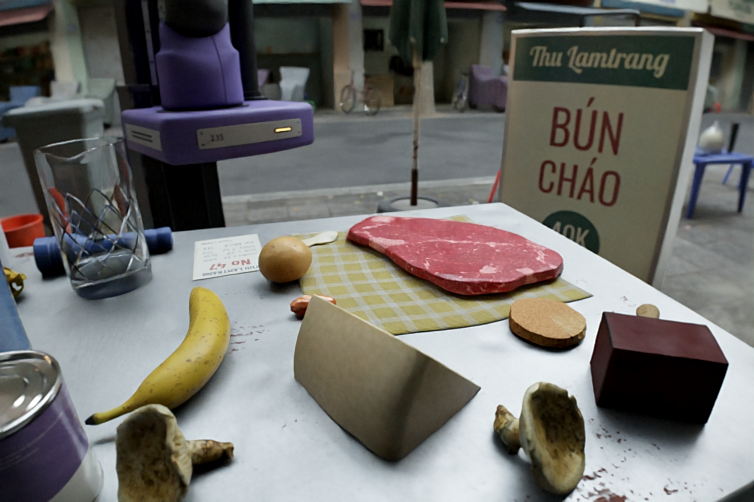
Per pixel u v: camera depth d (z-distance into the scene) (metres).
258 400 0.304
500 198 1.264
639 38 0.875
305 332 0.310
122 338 0.376
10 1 8.171
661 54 0.851
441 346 0.361
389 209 2.720
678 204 0.968
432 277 0.447
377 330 0.264
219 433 0.275
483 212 0.694
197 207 0.983
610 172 1.007
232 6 0.847
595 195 1.050
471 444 0.264
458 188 3.754
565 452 0.243
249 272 0.500
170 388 0.280
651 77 0.880
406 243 0.525
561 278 0.469
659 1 10.751
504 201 1.256
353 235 0.564
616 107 0.955
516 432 0.250
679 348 0.264
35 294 0.453
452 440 0.268
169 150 0.661
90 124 2.568
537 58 1.065
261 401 0.303
